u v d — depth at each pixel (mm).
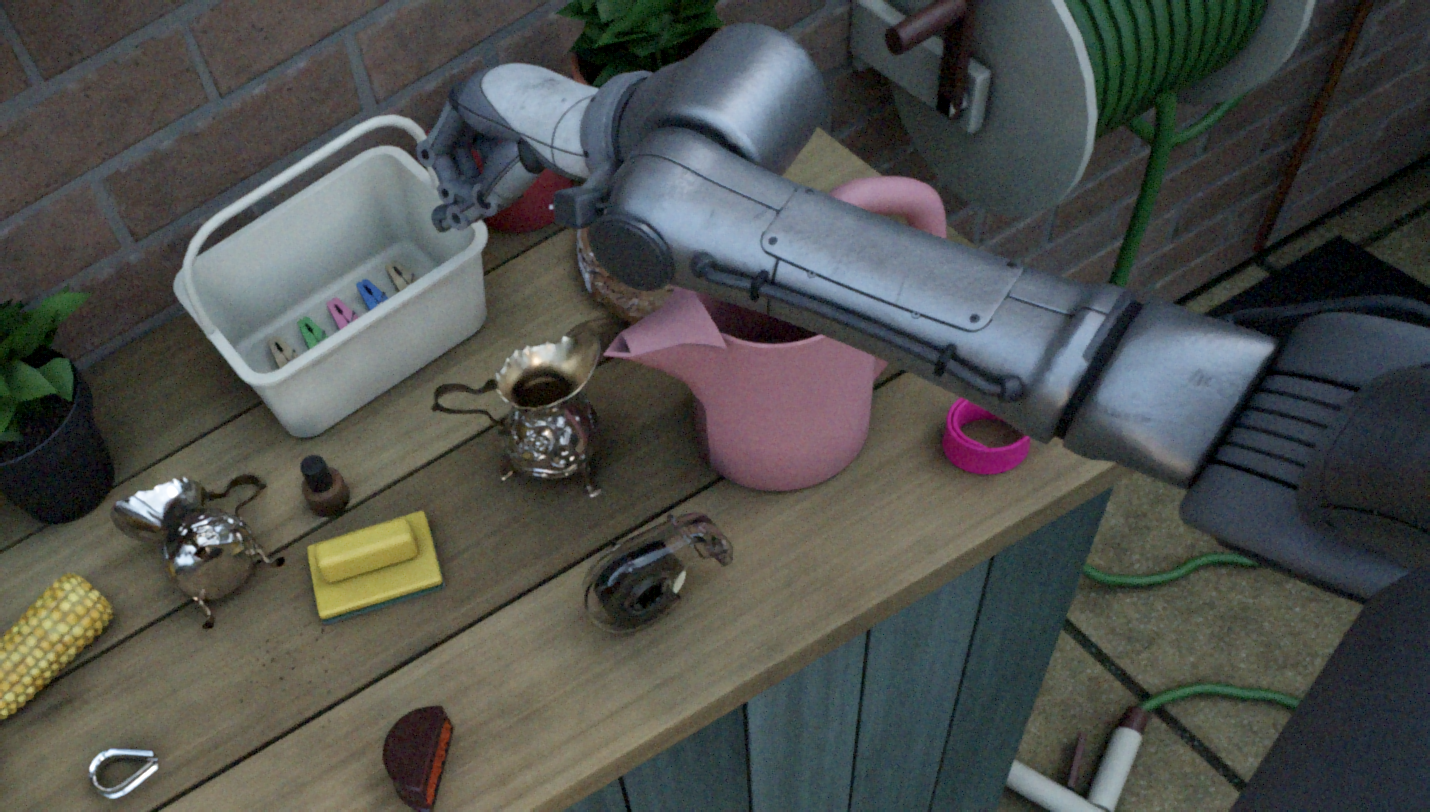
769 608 821
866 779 1116
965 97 1128
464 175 855
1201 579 1691
